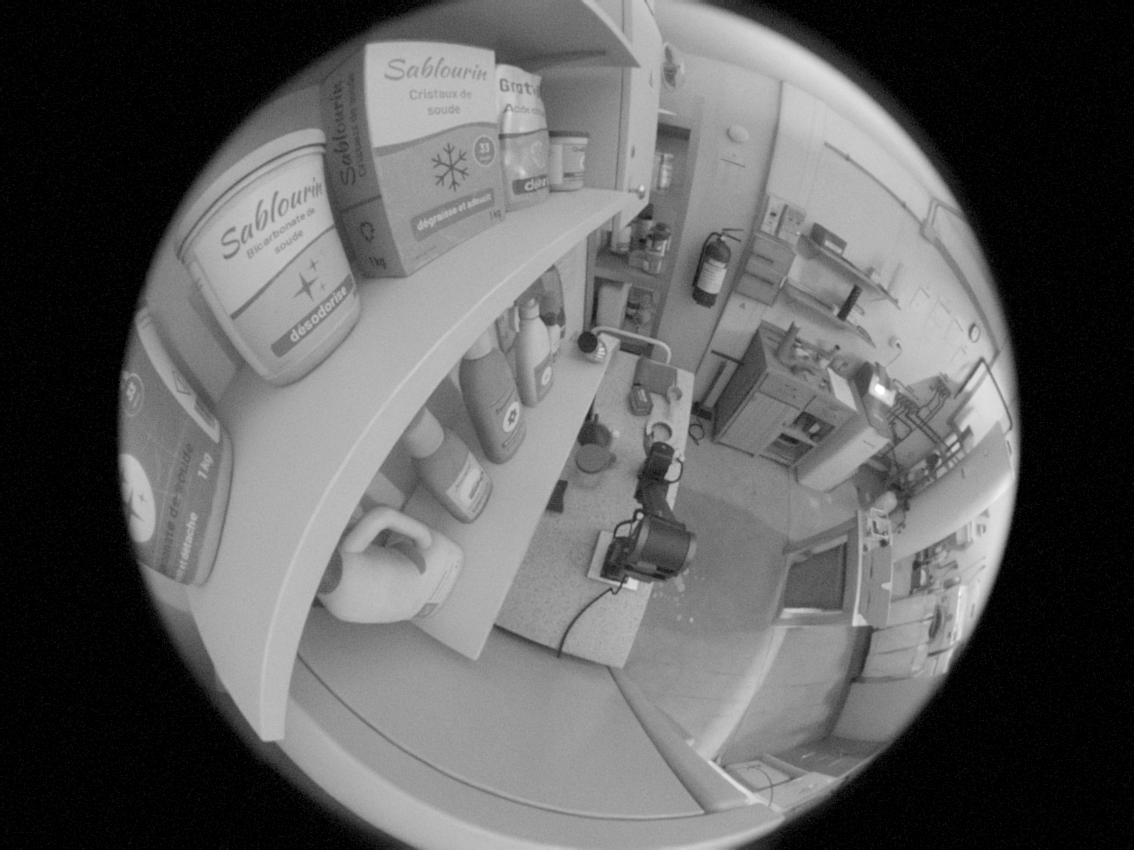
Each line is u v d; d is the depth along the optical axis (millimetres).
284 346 82
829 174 486
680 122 430
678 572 338
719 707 927
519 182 218
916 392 941
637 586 673
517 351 456
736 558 1483
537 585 692
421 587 282
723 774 469
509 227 206
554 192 324
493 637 555
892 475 1522
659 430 970
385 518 234
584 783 99
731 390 1780
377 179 90
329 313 98
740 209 957
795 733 591
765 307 1292
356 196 101
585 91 207
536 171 222
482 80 82
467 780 73
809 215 757
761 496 1710
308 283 78
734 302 1372
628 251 1091
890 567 648
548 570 716
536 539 765
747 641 1164
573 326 1159
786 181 658
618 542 575
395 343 113
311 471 76
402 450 427
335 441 83
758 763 485
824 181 541
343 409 92
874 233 544
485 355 326
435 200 139
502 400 388
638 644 1238
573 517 802
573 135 238
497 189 188
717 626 1253
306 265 72
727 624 1251
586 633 617
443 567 324
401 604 245
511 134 166
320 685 89
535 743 161
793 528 1552
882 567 667
